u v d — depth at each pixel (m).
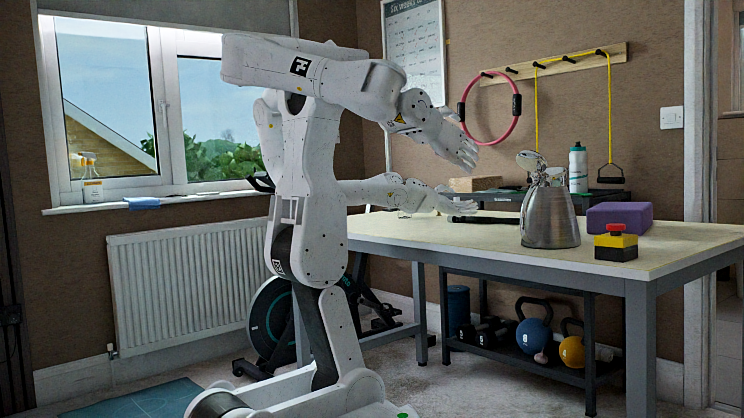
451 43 2.965
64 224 2.557
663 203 2.191
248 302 3.062
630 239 1.214
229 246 2.977
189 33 3.082
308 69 1.042
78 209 2.559
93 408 2.452
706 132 2.057
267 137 1.613
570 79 2.448
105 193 2.825
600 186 2.389
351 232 1.918
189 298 2.849
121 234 2.665
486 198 2.439
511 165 2.741
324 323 1.469
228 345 3.079
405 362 2.814
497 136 2.790
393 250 1.755
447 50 2.992
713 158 2.079
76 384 2.600
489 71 2.719
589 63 2.353
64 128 2.713
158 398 2.527
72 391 2.591
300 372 1.585
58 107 2.692
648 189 2.231
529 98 2.622
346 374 1.510
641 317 1.143
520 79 2.629
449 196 2.612
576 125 2.448
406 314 3.452
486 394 2.395
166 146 3.028
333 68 1.039
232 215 3.081
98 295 2.661
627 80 2.253
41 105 2.513
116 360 2.710
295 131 1.448
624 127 2.282
